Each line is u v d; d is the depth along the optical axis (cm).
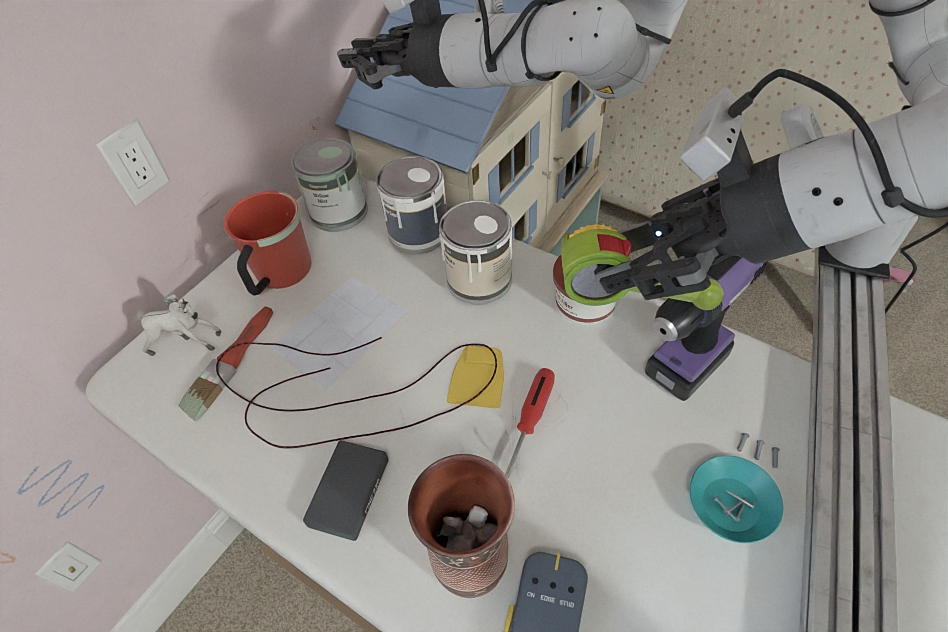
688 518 73.2
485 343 91.1
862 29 145.9
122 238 92.2
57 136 77.9
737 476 75.4
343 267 102.3
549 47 54.6
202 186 101.1
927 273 190.7
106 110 82.1
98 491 107.6
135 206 91.9
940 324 178.1
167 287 103.2
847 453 73.0
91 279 90.4
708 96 171.1
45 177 78.7
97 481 106.5
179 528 131.1
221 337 94.2
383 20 121.7
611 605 67.5
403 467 79.3
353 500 74.2
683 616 66.4
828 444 73.8
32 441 92.3
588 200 167.2
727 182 45.0
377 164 122.8
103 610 120.5
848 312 86.3
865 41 146.7
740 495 74.2
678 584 68.5
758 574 68.7
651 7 54.9
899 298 185.0
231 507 76.9
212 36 91.2
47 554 103.0
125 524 116.6
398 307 96.2
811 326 180.1
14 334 83.4
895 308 182.7
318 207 103.5
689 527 72.5
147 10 81.2
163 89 88.0
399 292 98.2
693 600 67.4
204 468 80.4
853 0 144.4
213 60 93.1
